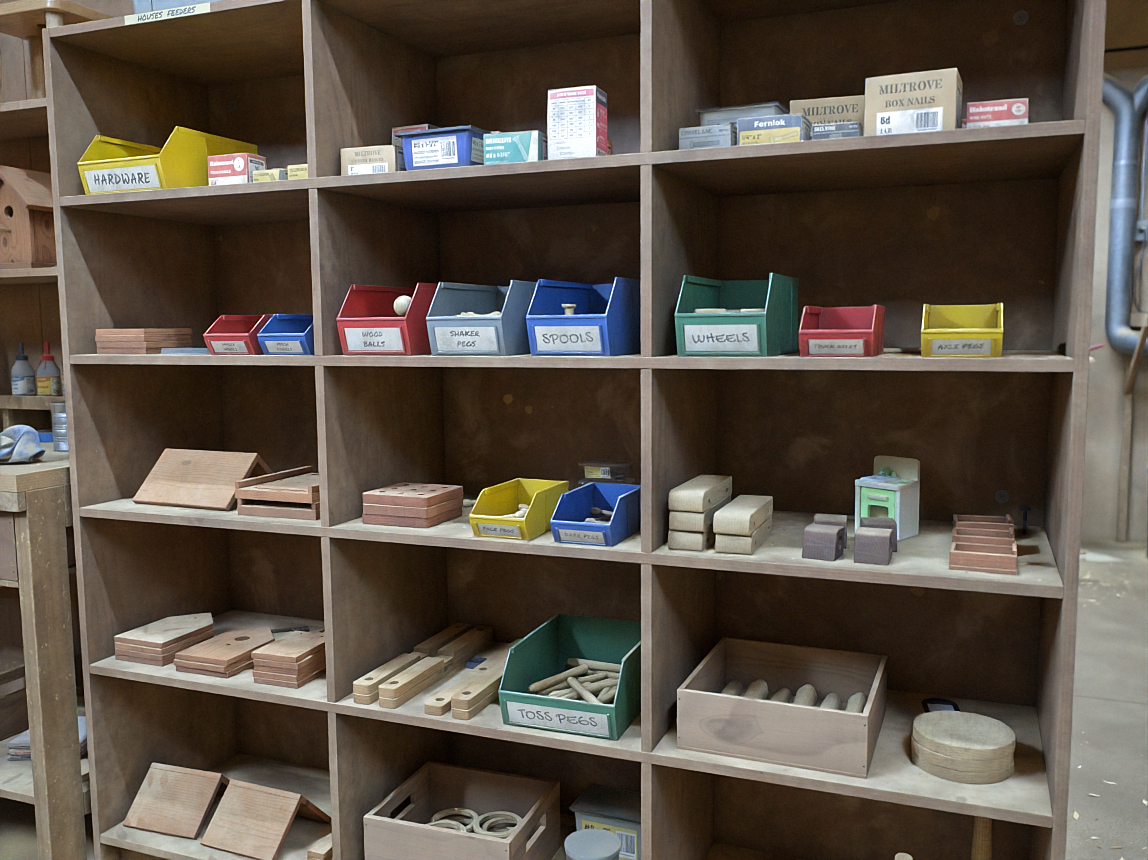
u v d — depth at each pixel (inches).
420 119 81.22
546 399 82.69
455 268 84.55
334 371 71.45
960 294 70.07
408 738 82.69
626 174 63.86
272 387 92.90
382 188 69.32
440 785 83.46
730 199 75.34
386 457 78.17
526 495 73.76
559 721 66.88
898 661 74.28
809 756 61.20
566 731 66.92
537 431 83.29
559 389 82.16
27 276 90.16
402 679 73.40
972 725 62.27
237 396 94.52
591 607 83.13
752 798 79.64
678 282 66.13
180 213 83.23
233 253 92.96
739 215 75.21
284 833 79.47
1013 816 56.07
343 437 72.74
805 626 76.61
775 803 78.97
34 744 80.46
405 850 73.63
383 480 77.88
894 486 65.12
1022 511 70.04
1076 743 109.10
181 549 90.89
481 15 71.79
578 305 72.12
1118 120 197.49
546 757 86.20
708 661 69.85
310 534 72.06
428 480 84.35
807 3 69.72
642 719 63.93
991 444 70.33
